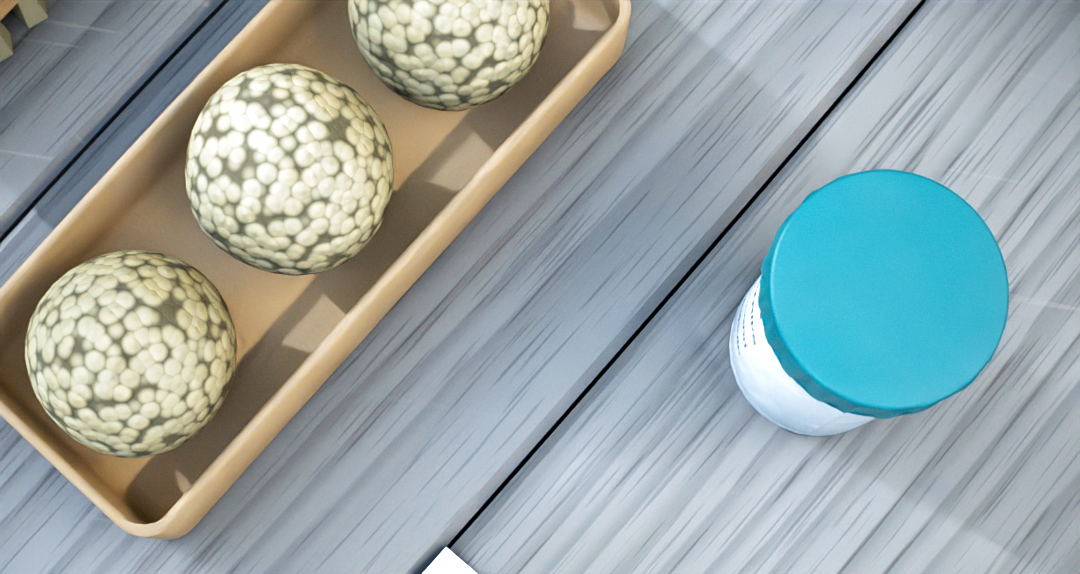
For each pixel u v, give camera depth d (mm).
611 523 402
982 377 410
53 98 422
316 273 386
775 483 404
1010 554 401
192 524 391
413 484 403
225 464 374
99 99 422
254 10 427
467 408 407
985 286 329
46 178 420
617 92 424
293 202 362
